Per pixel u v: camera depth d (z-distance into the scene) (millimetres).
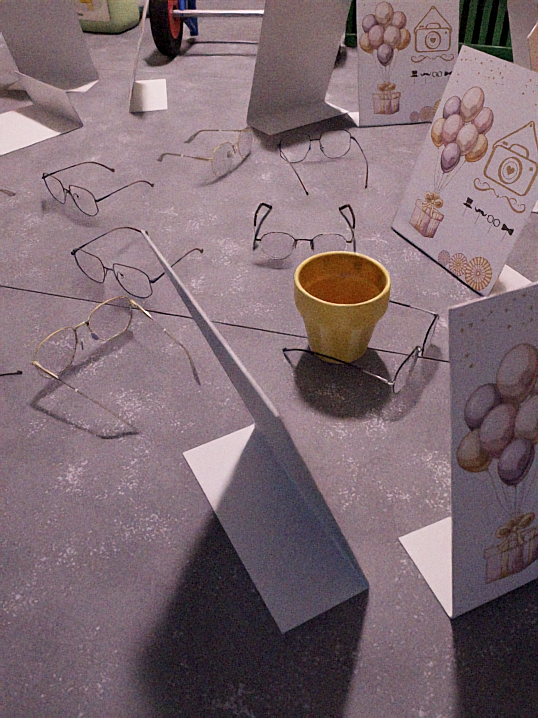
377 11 1120
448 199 814
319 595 490
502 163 739
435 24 1145
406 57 1161
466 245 796
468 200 787
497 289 794
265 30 1068
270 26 1068
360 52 1144
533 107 698
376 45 1143
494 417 408
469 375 387
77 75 1443
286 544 525
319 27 1136
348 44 1613
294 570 507
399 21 1133
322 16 1119
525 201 718
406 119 1207
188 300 404
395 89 1181
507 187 737
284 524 540
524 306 384
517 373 402
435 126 822
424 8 1131
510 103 722
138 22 1817
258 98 1190
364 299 701
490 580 470
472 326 374
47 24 1333
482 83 753
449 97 798
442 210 824
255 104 1198
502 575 474
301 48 1152
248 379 325
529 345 397
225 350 358
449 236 818
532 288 381
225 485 572
